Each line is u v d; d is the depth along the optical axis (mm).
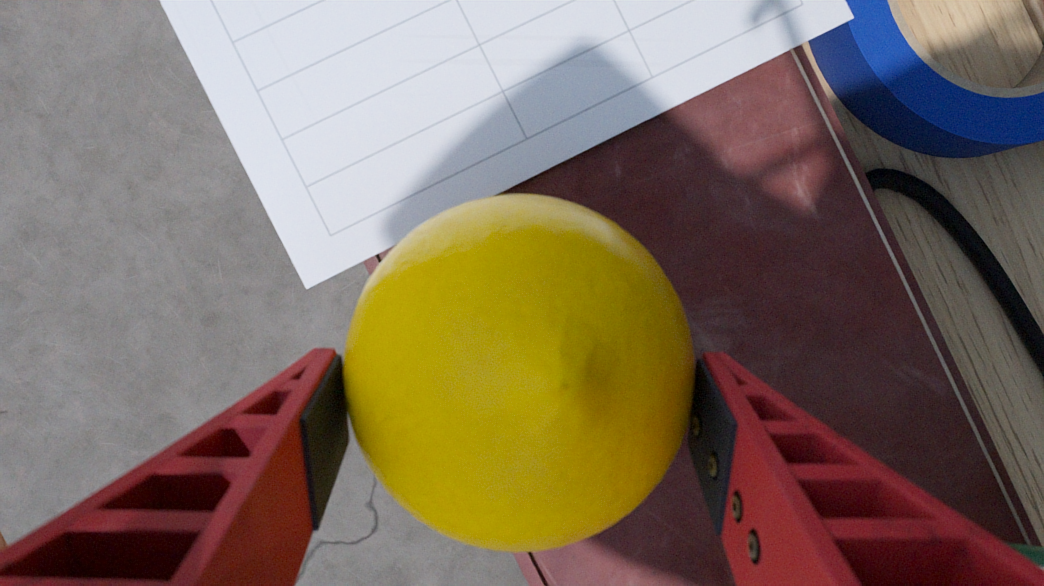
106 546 83
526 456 101
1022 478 257
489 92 172
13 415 973
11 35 978
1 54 977
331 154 169
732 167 179
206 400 994
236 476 93
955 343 256
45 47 982
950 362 184
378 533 1011
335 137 169
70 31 985
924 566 83
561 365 97
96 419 982
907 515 89
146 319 989
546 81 174
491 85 173
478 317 102
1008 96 232
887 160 254
